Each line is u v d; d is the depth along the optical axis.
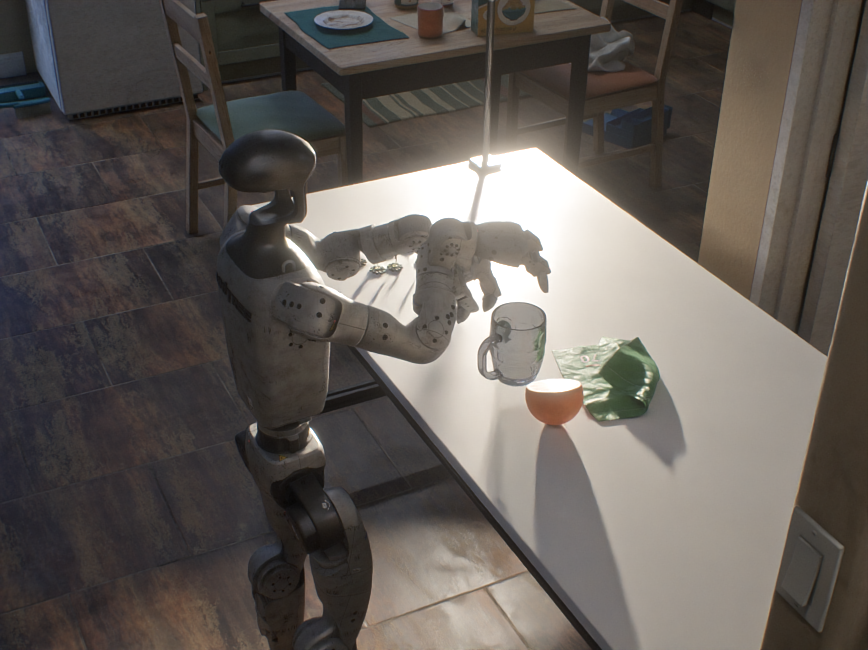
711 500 1.895
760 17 2.302
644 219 4.439
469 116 5.253
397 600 2.784
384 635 2.692
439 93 5.464
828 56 2.231
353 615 2.139
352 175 3.904
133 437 3.292
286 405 1.909
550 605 2.777
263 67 5.613
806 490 1.155
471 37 3.883
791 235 2.439
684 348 2.266
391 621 2.728
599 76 4.371
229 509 3.046
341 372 3.572
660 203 4.554
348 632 2.155
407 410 2.125
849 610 1.156
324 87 5.519
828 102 2.291
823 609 1.164
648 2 4.408
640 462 1.974
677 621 1.674
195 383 3.514
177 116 5.217
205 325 3.783
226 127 3.755
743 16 2.345
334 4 4.161
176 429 3.326
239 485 3.126
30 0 5.252
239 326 1.872
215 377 3.542
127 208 4.465
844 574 1.136
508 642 2.678
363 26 3.958
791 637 1.232
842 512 1.114
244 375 1.943
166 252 4.182
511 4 3.867
